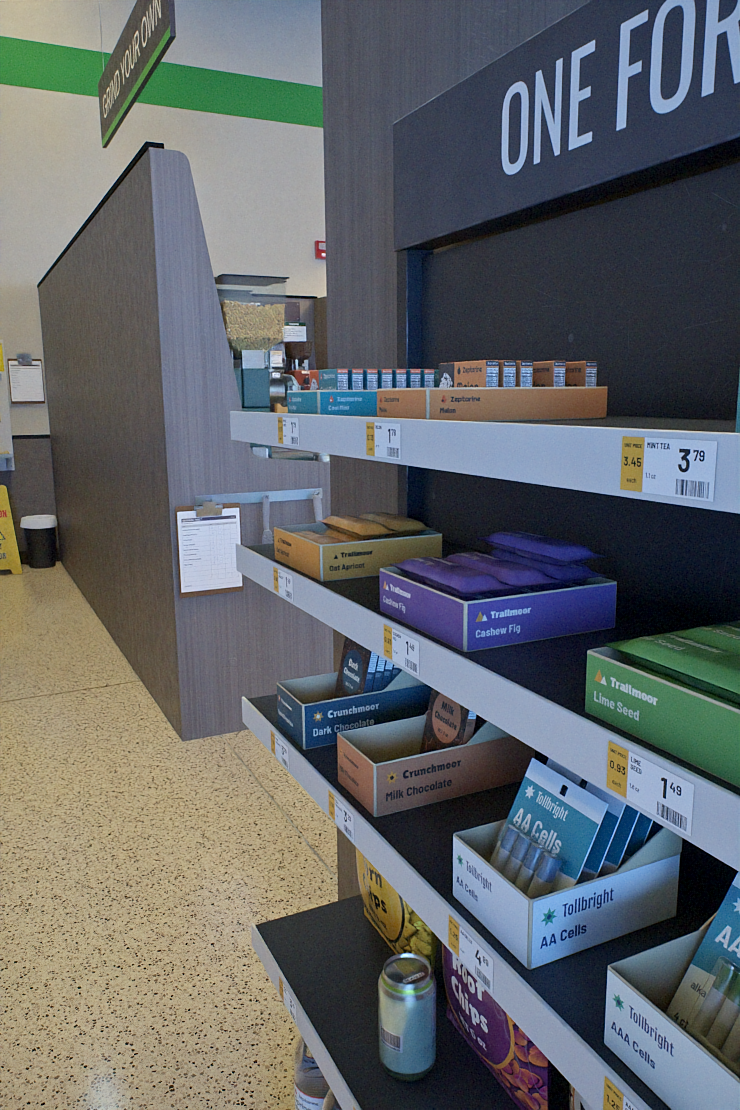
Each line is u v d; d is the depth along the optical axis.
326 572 0.887
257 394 3.074
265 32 6.410
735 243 0.678
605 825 0.632
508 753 0.878
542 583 0.671
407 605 0.715
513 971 0.593
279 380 3.218
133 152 6.145
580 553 0.696
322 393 0.849
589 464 0.470
